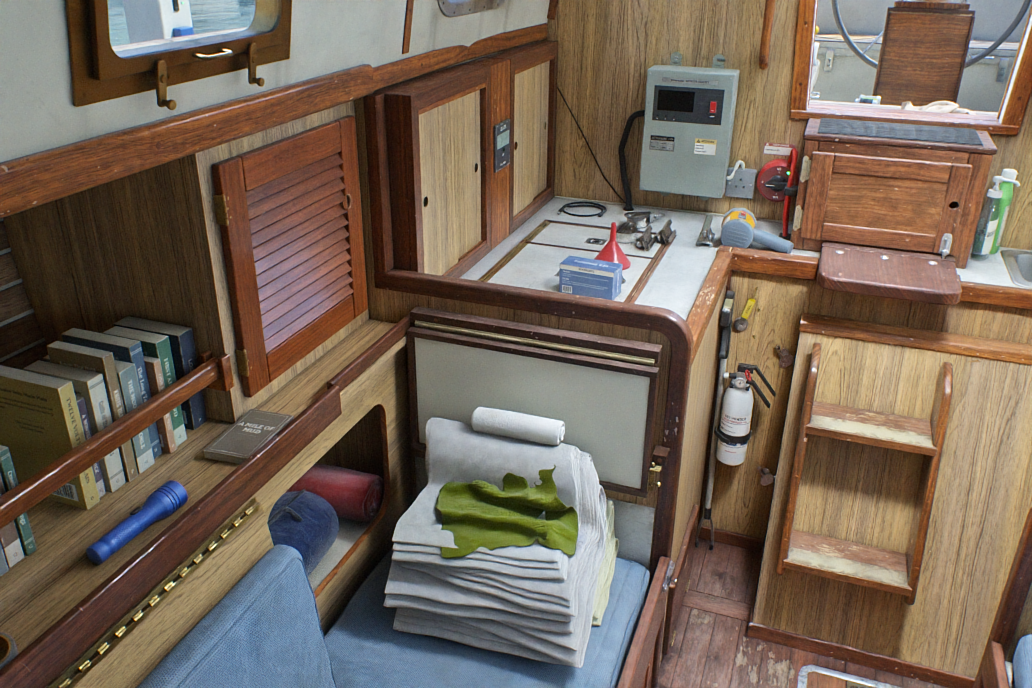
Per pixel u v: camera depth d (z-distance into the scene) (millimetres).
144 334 1469
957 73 3927
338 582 1891
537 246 2448
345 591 1930
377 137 1832
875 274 2175
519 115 2466
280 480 1607
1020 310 2189
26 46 1017
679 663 2310
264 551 1461
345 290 1882
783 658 2329
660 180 2639
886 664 2288
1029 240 2446
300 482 2083
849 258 2278
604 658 1736
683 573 2353
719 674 2277
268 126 1477
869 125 2386
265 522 1462
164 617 1253
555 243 2472
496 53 2408
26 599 1182
